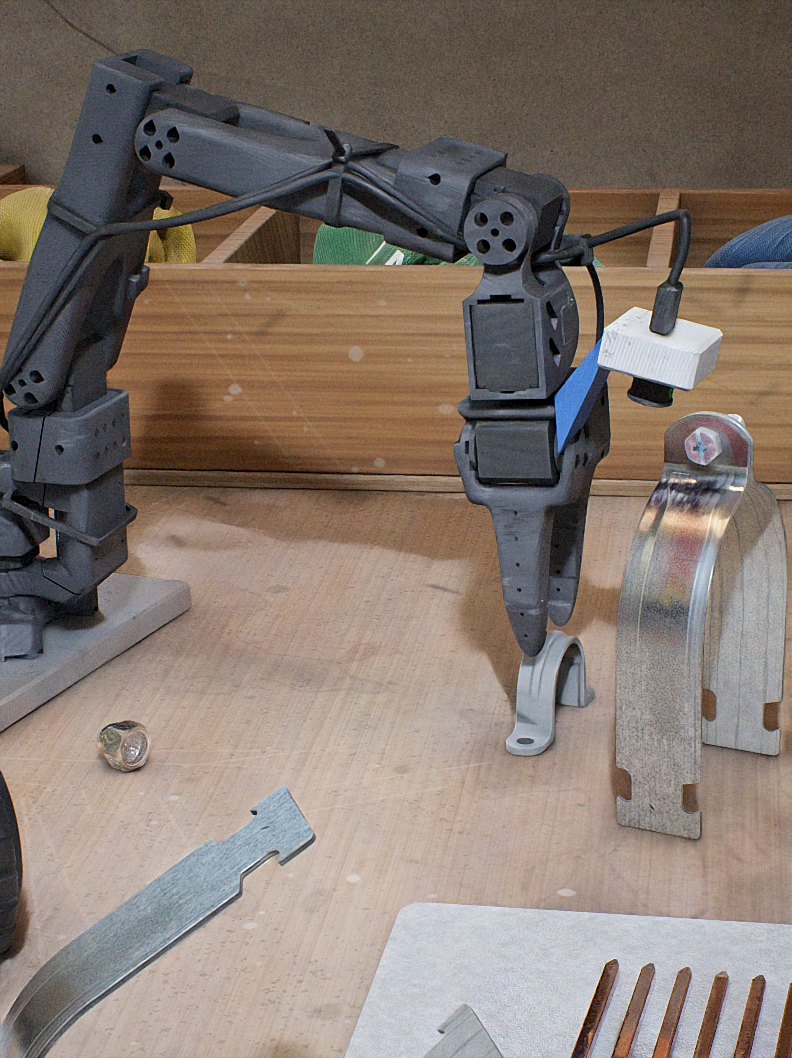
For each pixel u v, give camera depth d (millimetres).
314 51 1924
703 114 1897
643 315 883
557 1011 728
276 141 903
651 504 849
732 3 1869
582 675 965
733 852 840
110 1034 726
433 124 1929
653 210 1447
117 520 1005
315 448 1266
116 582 1091
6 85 1965
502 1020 723
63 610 1045
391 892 815
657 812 854
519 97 1913
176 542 1190
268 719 966
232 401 1265
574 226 1456
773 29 1871
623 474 1248
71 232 938
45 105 1966
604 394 928
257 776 911
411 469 1263
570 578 954
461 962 759
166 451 1278
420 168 889
